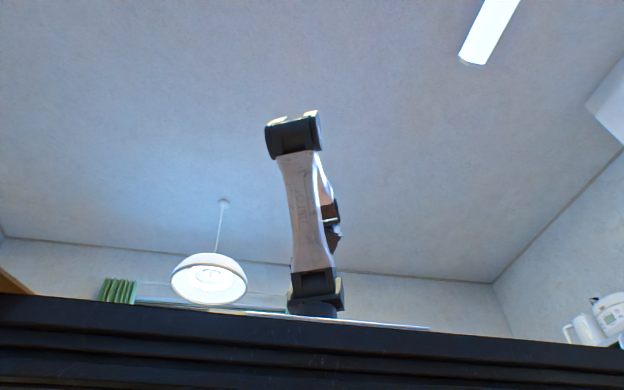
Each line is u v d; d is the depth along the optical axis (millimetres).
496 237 2970
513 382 442
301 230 608
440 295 3238
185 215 2709
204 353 377
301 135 635
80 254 2851
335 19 1783
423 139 2287
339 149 2327
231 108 2108
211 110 2113
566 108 2152
